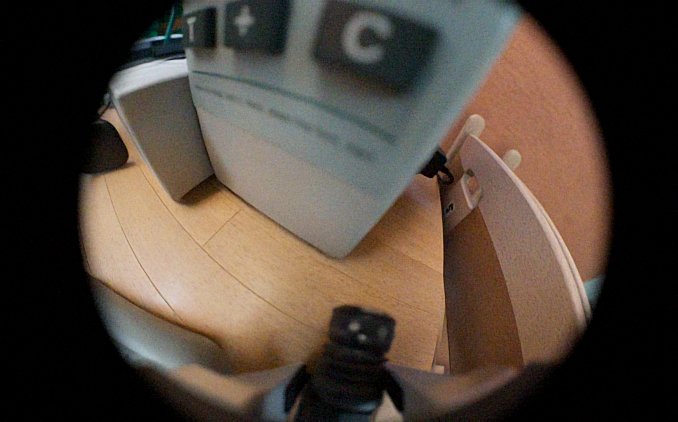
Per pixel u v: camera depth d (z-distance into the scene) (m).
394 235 0.136
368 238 0.125
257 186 0.076
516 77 0.158
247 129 0.051
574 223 0.221
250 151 0.060
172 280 0.057
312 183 0.058
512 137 0.238
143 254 0.054
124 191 0.064
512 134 0.234
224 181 0.092
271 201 0.080
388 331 0.051
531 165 0.243
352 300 0.091
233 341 0.055
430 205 0.187
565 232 0.255
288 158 0.054
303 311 0.079
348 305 0.060
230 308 0.065
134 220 0.060
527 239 0.067
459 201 0.169
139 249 0.054
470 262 0.117
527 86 0.155
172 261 0.063
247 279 0.078
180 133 0.060
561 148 0.171
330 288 0.092
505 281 0.075
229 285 0.072
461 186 0.177
